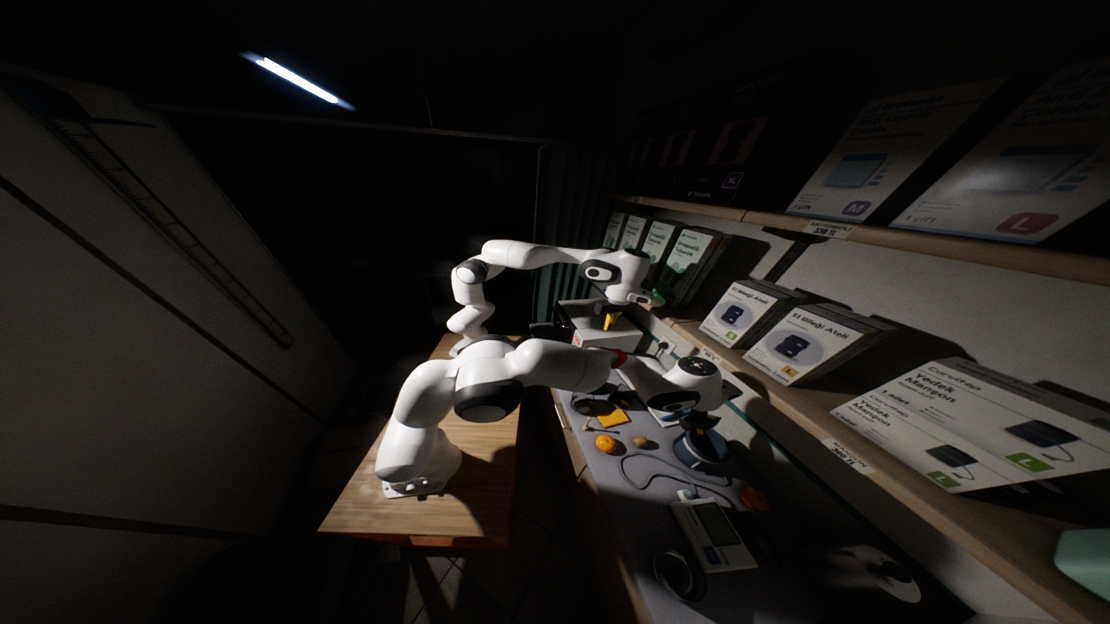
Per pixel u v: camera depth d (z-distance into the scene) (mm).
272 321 1199
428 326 2683
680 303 801
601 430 891
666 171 754
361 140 3228
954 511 324
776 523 668
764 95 491
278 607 689
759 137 507
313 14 1153
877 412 400
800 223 419
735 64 702
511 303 3258
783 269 641
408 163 3500
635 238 938
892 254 477
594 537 876
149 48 1610
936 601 477
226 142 2905
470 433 867
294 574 752
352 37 1339
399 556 1077
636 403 1007
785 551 617
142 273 768
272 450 1130
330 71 1838
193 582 732
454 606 960
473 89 2064
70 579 578
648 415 958
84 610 591
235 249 1075
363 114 3064
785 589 558
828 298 573
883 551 537
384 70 1765
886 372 502
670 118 716
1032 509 330
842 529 599
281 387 1221
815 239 582
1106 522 321
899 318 478
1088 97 235
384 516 648
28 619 523
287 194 3236
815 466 635
